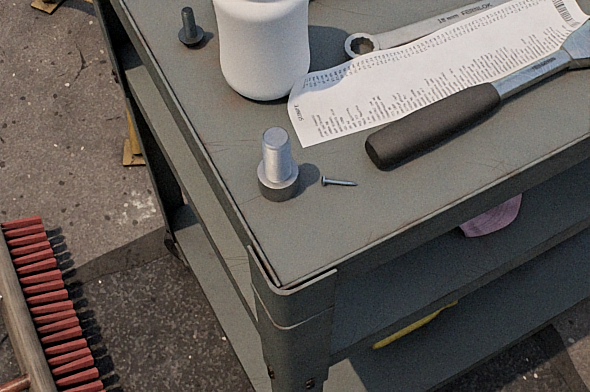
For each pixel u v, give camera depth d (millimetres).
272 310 603
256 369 1190
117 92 1652
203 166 646
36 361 1263
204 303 1424
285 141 555
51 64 1693
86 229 1499
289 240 591
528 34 682
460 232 826
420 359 1193
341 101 649
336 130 636
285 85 630
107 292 1437
